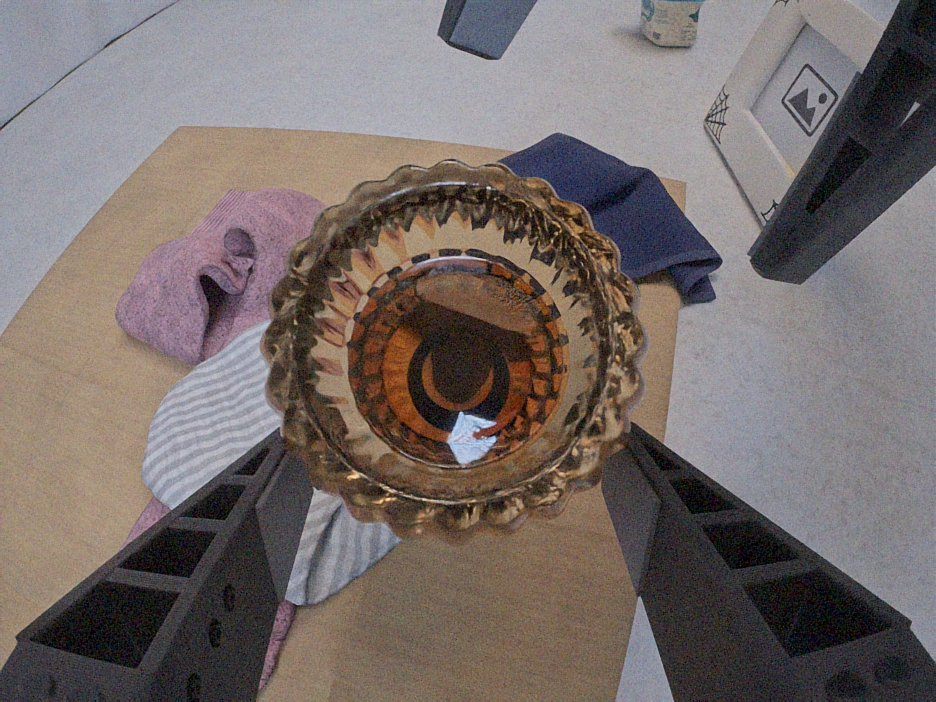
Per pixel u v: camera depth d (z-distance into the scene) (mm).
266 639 77
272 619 81
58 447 230
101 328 275
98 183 369
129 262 306
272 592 83
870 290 289
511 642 187
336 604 195
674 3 428
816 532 209
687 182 343
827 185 65
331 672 179
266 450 98
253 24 540
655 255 283
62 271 305
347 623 190
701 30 504
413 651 185
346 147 363
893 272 298
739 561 76
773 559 69
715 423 242
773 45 307
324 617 191
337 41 486
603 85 418
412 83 423
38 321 280
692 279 275
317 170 348
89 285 296
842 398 247
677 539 75
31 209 359
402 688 176
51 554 197
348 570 197
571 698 173
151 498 217
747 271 297
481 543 209
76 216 346
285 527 91
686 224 289
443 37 111
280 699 172
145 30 586
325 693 174
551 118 386
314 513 193
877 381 252
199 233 284
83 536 204
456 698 174
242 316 255
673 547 76
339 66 450
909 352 262
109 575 58
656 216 290
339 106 405
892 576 192
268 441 100
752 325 274
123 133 413
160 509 206
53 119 457
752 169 324
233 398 229
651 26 457
